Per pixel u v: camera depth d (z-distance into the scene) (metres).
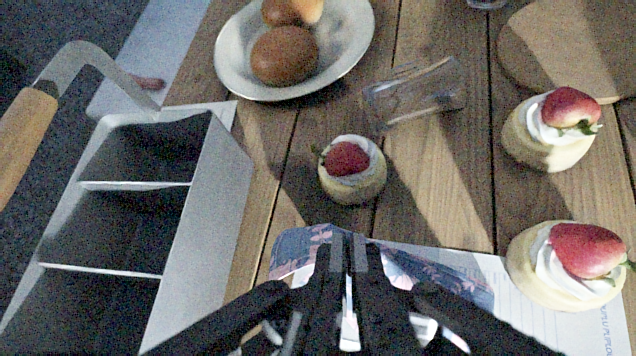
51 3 2.735
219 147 0.327
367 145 0.329
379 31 0.467
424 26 0.451
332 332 0.088
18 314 0.280
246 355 0.106
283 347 0.077
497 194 0.327
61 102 2.068
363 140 0.335
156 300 0.244
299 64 0.414
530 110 0.306
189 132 0.368
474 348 0.085
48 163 1.837
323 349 0.076
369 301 0.100
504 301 0.284
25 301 0.285
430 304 0.097
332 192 0.343
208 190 0.310
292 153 0.409
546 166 0.316
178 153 0.422
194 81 0.515
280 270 0.176
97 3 2.541
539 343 0.081
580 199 0.307
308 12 0.459
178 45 0.875
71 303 0.326
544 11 0.401
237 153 0.365
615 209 0.296
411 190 0.350
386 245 0.328
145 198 0.344
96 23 2.406
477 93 0.384
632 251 0.279
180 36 0.892
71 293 0.326
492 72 0.392
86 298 0.342
